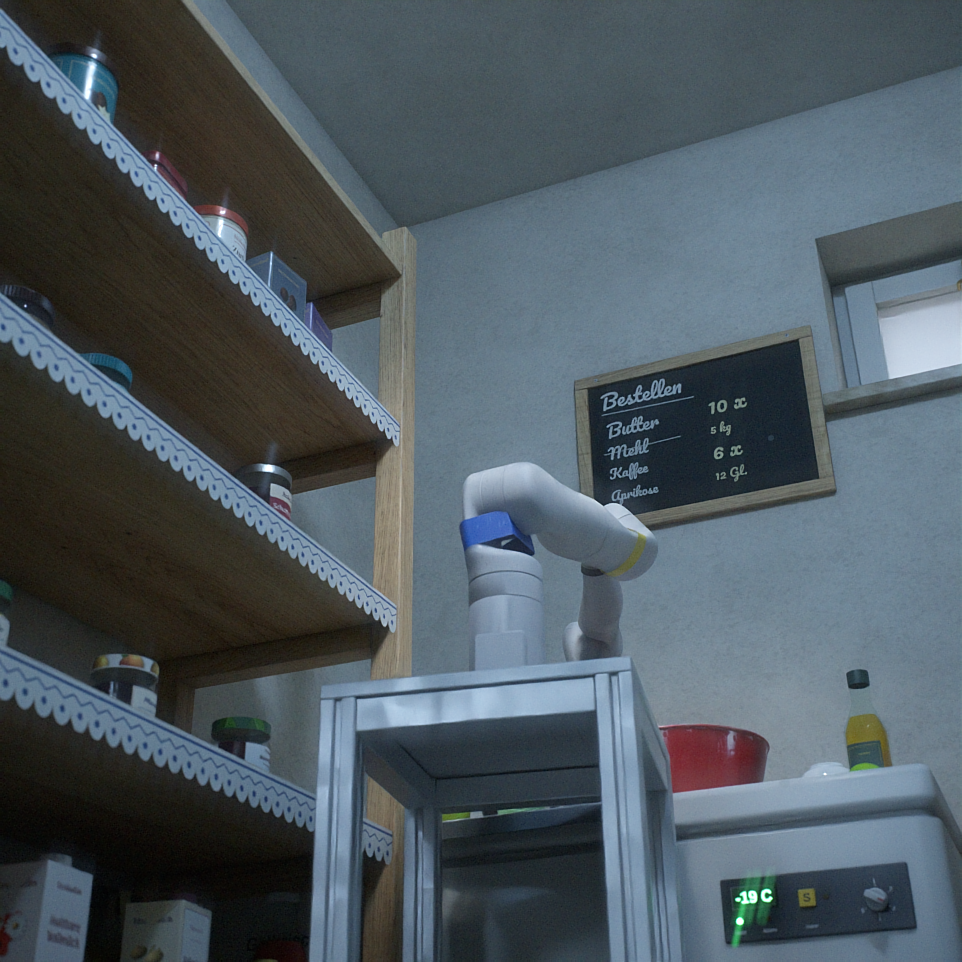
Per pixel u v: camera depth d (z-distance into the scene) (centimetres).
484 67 289.9
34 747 135.5
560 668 138.4
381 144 310.6
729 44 285.1
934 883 154.9
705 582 263.1
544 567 279.1
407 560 198.3
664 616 263.4
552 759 164.0
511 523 164.2
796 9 276.9
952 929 152.8
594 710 135.8
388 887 174.3
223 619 190.8
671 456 277.3
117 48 175.7
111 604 185.4
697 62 289.5
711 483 270.9
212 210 183.4
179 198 158.6
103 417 141.2
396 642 189.9
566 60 288.4
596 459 284.3
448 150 312.7
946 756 231.0
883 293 293.3
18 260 166.2
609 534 188.3
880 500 255.9
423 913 162.7
